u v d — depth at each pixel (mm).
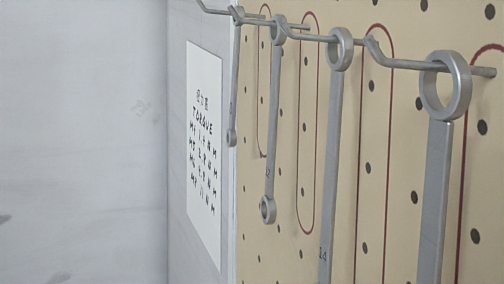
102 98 1142
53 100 1117
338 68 347
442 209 258
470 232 284
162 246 1215
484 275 275
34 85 1104
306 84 463
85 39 1119
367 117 374
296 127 484
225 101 770
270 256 553
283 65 508
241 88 623
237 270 657
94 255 1177
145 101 1167
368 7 369
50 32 1100
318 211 448
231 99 550
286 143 506
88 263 1176
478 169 277
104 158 1158
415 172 326
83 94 1131
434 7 305
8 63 1086
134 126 1167
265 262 567
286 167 508
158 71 1166
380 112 359
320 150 442
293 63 486
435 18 305
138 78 1157
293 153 492
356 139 388
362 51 377
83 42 1119
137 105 1163
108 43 1132
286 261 514
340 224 414
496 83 264
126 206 1183
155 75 1166
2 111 1094
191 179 970
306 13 459
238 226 648
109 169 1164
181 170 1054
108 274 1191
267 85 547
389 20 346
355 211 392
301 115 474
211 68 826
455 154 292
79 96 1130
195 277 971
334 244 424
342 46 341
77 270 1172
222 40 775
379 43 357
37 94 1107
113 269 1192
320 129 441
